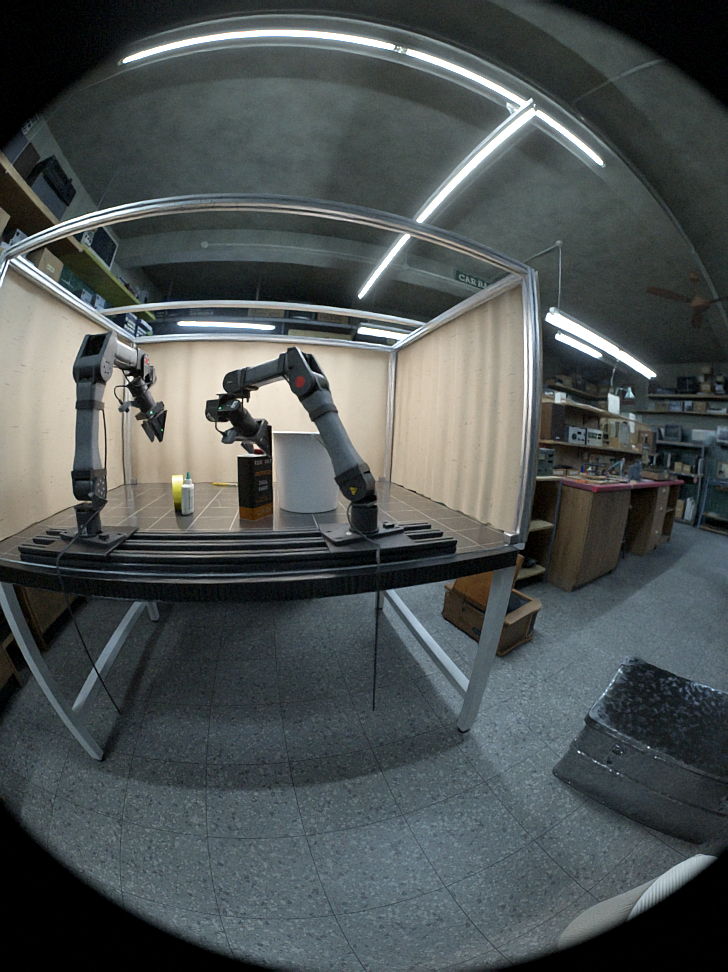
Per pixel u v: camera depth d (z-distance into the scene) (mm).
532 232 1912
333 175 1453
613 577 2092
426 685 1149
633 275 2006
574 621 1558
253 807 484
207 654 1177
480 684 823
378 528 678
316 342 1444
